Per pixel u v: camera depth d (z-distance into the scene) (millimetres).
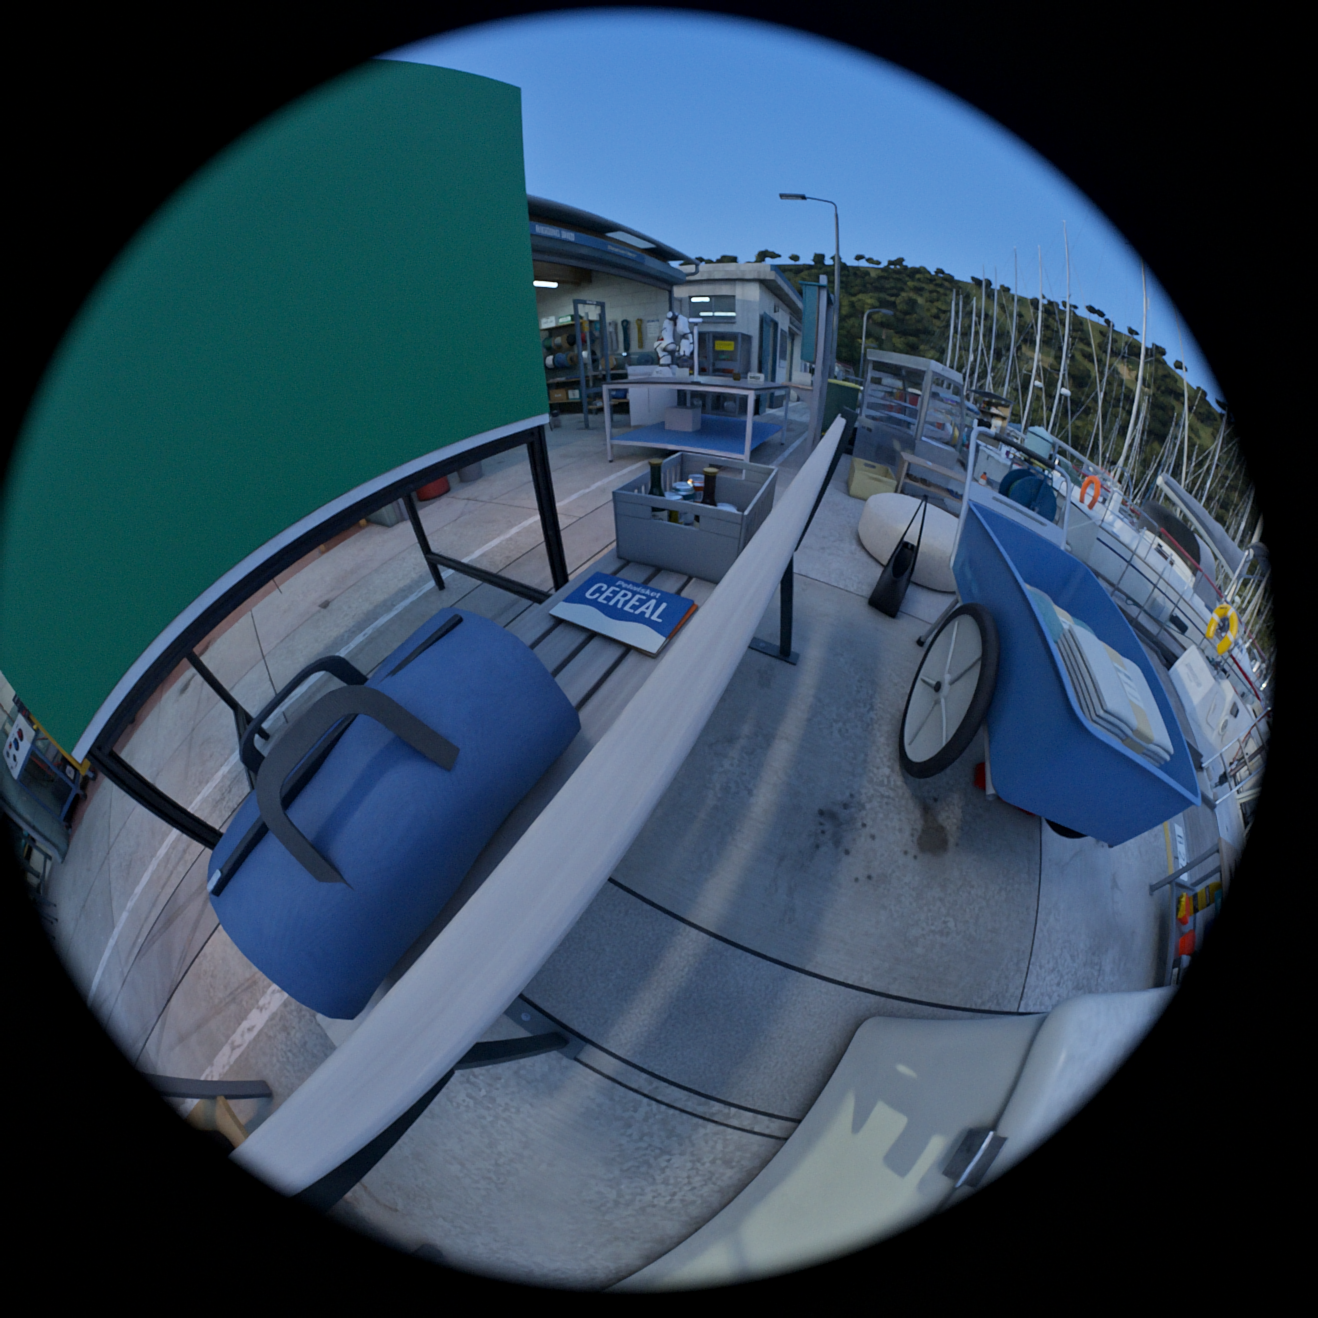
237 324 143
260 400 244
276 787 179
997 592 599
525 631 694
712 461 948
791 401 8399
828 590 1488
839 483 2630
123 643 156
